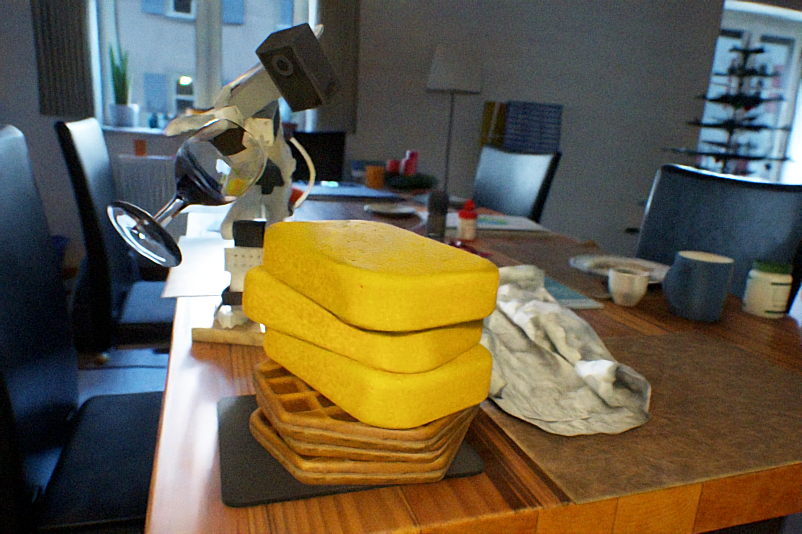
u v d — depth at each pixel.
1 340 0.757
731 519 0.497
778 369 0.722
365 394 0.408
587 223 4.611
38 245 0.982
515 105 3.727
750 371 0.710
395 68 3.838
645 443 0.523
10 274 0.850
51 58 3.160
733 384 0.667
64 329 1.046
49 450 0.951
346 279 0.386
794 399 0.638
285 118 3.794
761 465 0.500
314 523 0.392
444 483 0.446
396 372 0.409
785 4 4.678
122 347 1.550
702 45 4.531
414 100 3.931
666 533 0.475
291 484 0.426
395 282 0.375
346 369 0.421
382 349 0.407
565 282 1.077
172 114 3.712
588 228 4.626
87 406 1.094
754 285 0.951
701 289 0.883
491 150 2.098
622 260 1.212
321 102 0.534
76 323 2.434
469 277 0.407
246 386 0.582
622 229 4.731
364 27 3.713
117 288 1.702
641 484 0.460
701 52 4.545
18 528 0.772
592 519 0.445
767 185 1.093
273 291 0.457
